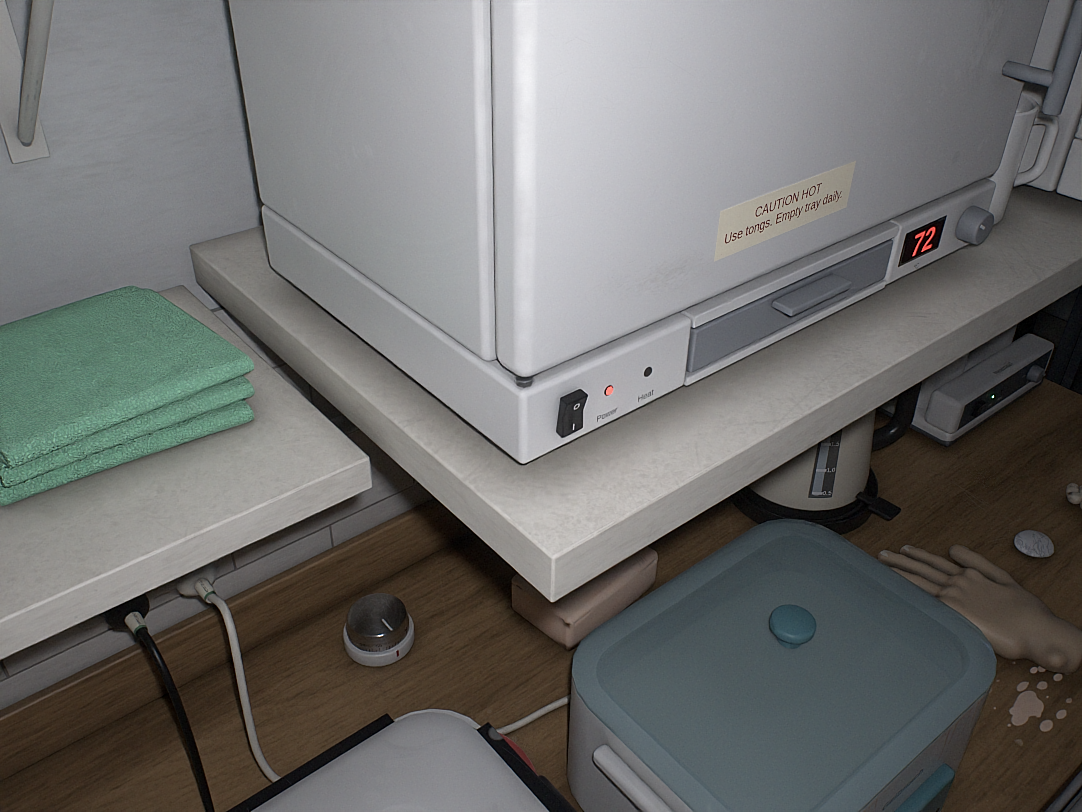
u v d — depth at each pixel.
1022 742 0.916
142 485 0.575
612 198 0.473
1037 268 0.759
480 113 0.440
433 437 0.569
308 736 0.905
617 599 1.009
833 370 0.635
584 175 0.454
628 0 0.424
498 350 0.499
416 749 0.694
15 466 0.539
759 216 0.558
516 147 0.428
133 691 0.912
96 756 0.885
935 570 1.063
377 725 0.732
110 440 0.573
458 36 0.431
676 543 1.124
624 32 0.430
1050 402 1.372
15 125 0.647
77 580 0.512
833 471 1.101
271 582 0.966
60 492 0.569
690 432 0.577
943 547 1.128
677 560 1.102
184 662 0.936
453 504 0.558
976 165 0.701
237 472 0.586
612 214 0.478
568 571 0.504
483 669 0.972
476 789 0.669
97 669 0.877
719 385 0.619
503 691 0.950
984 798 0.868
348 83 0.521
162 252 0.754
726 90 0.491
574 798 0.859
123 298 0.672
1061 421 1.336
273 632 0.994
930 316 0.695
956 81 0.631
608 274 0.497
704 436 0.575
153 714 0.922
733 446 0.567
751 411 0.596
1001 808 0.861
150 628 0.904
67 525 0.546
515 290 0.468
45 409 0.564
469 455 0.556
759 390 0.615
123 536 0.540
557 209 0.453
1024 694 0.961
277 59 0.575
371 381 0.615
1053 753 0.908
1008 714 0.942
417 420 0.582
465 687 0.953
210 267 0.741
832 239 0.621
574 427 0.526
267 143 0.629
